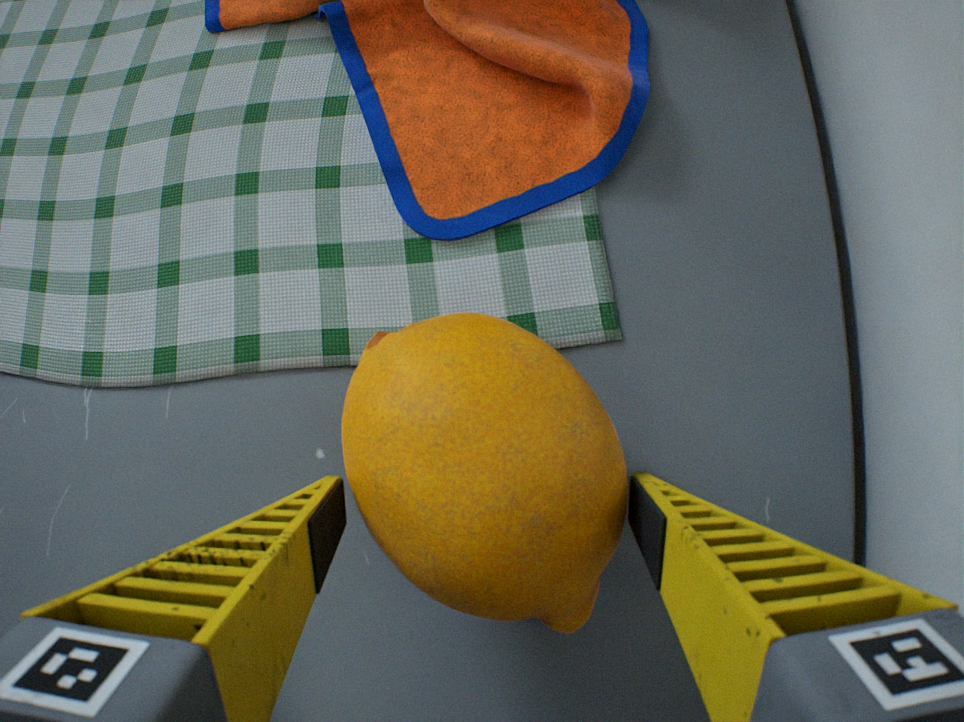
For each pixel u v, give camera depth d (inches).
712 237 9.19
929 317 7.22
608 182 9.38
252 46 9.99
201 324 8.97
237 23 9.89
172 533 8.43
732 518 5.32
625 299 9.01
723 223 9.23
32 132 9.82
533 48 8.85
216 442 8.69
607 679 7.97
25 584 8.25
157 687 2.87
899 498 7.72
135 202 9.44
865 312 8.88
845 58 8.92
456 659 8.06
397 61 9.71
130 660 3.04
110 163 9.61
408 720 7.89
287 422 8.73
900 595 3.60
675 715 7.83
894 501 7.84
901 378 7.87
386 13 9.76
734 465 8.52
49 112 9.89
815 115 10.20
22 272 9.25
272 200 9.37
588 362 8.84
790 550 4.60
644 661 8.01
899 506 7.70
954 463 6.56
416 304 8.98
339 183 9.41
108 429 8.74
